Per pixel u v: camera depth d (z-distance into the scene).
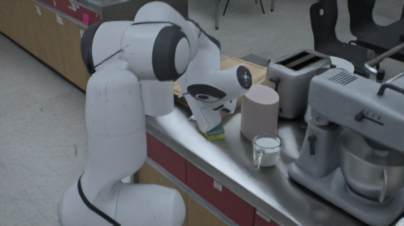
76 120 3.404
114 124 0.784
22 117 3.444
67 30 3.454
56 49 3.757
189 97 1.409
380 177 1.146
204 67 1.197
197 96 1.217
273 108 1.475
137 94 0.801
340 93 1.180
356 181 1.193
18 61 4.342
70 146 3.109
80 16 3.200
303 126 1.568
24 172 2.863
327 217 1.240
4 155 3.021
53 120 3.405
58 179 2.802
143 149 0.841
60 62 3.788
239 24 5.225
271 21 5.311
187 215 1.733
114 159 0.808
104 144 0.798
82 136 3.216
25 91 3.810
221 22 5.286
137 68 0.820
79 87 3.799
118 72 0.790
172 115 1.713
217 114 1.390
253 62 2.130
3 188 2.729
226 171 1.417
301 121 1.631
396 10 5.652
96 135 0.798
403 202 1.243
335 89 1.191
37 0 3.750
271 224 1.348
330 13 3.450
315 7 3.308
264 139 1.456
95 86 0.776
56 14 3.508
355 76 1.244
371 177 1.156
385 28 2.999
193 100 1.400
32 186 2.745
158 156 1.749
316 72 1.539
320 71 1.538
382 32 2.935
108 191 0.848
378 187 1.166
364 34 3.711
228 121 1.674
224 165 1.444
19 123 3.370
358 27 3.784
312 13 3.269
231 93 1.232
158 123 1.663
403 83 2.057
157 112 1.697
